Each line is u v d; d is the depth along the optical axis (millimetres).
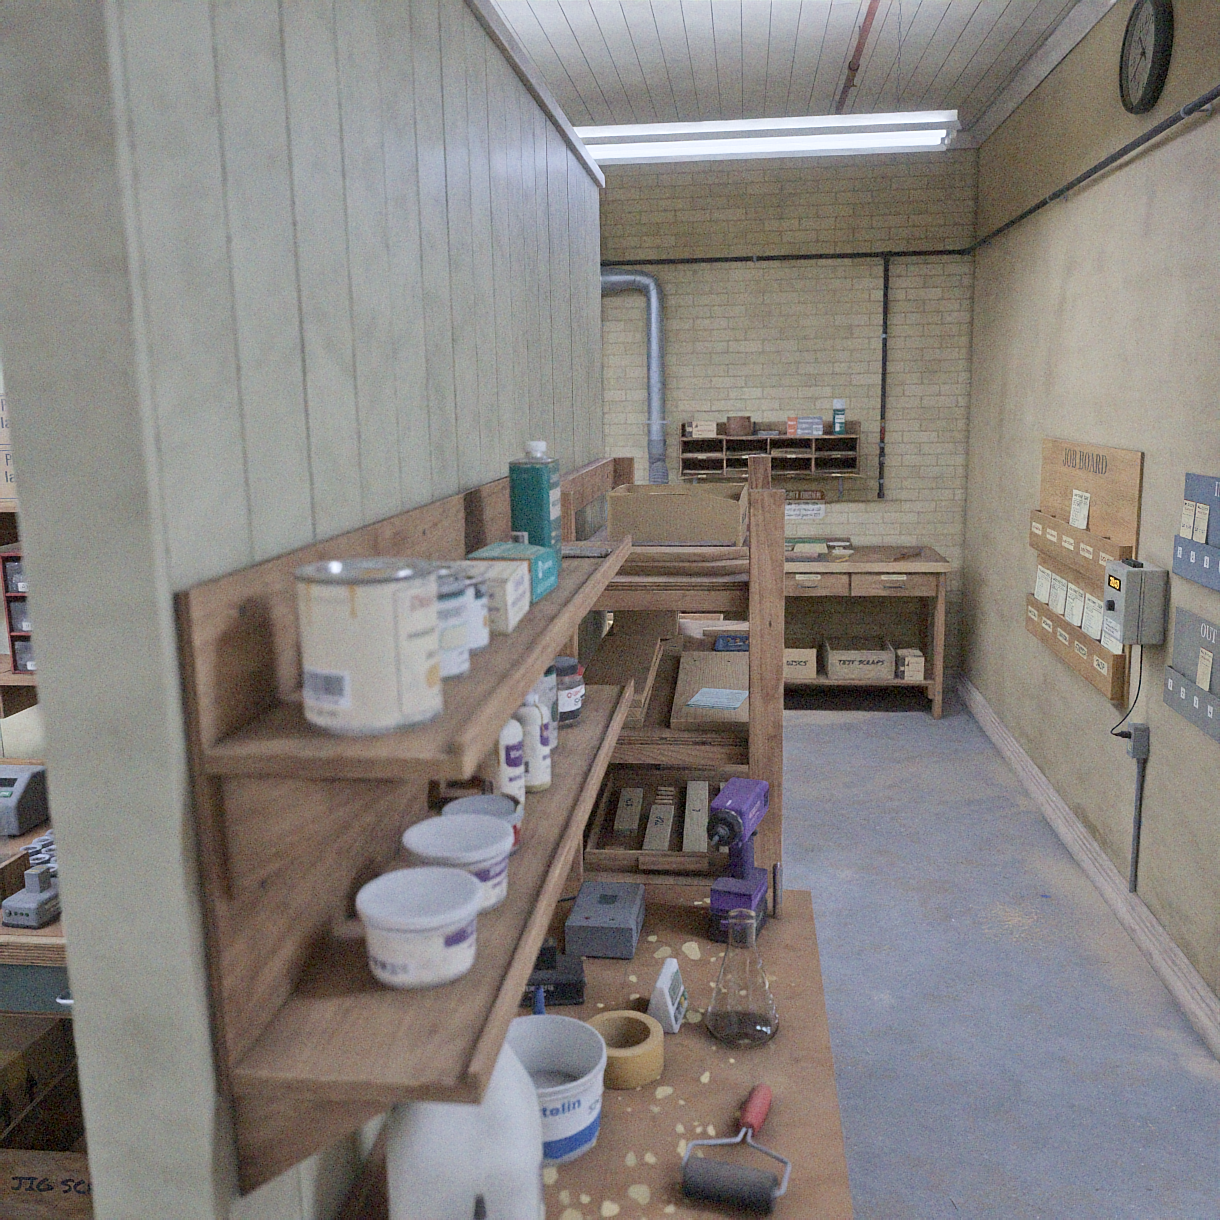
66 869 841
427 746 836
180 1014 852
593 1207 1264
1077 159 4437
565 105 5566
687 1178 1262
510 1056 1140
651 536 2535
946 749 5720
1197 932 3243
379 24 1273
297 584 876
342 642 855
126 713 813
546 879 1193
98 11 728
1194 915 3265
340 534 1138
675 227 6567
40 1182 2195
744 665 2631
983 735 5940
